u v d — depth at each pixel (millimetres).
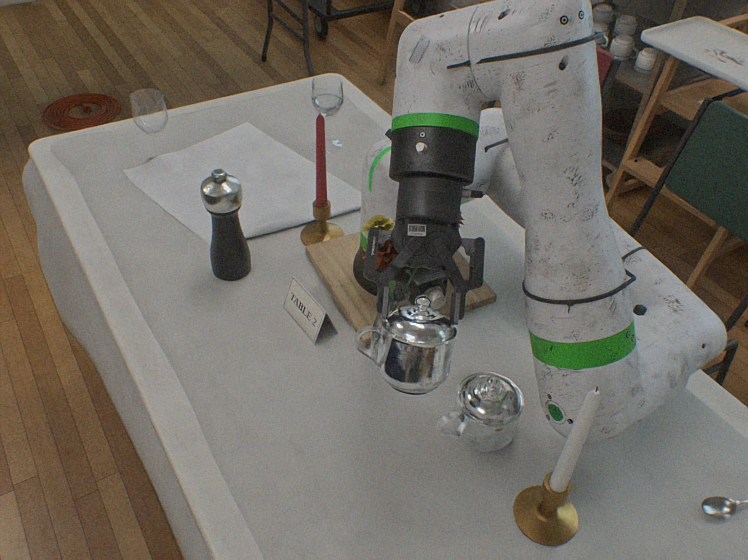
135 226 1249
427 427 956
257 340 1062
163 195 1330
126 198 1311
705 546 845
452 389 1008
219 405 962
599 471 916
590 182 740
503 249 1242
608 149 2672
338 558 805
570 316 775
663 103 2193
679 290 930
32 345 2011
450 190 775
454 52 737
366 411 972
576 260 757
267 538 825
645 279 939
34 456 1741
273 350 1049
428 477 898
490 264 1212
